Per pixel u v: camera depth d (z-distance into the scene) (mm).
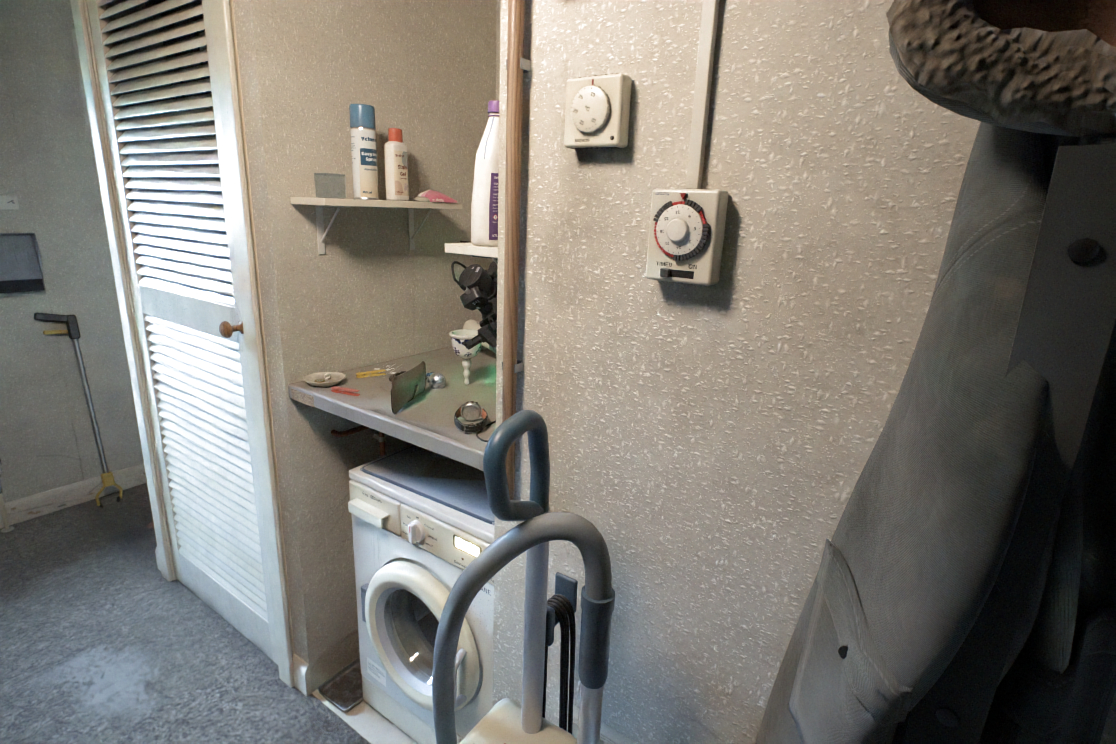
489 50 1721
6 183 2173
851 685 447
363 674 1543
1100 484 482
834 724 475
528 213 870
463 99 1673
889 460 496
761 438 728
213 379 1593
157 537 2024
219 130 1314
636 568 880
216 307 1485
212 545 1806
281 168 1278
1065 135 357
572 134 770
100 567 2112
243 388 1484
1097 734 520
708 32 659
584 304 843
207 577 1874
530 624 826
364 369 1518
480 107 1733
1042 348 347
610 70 751
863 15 584
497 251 958
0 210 2173
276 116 1249
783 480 722
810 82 622
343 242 1437
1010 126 371
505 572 1052
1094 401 460
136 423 2673
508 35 796
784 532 734
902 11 353
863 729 438
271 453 1444
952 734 425
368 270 1512
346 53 1354
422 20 1509
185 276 1583
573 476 917
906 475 448
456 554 1210
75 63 2272
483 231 976
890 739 456
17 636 1773
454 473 1381
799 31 619
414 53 1508
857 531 537
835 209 631
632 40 727
